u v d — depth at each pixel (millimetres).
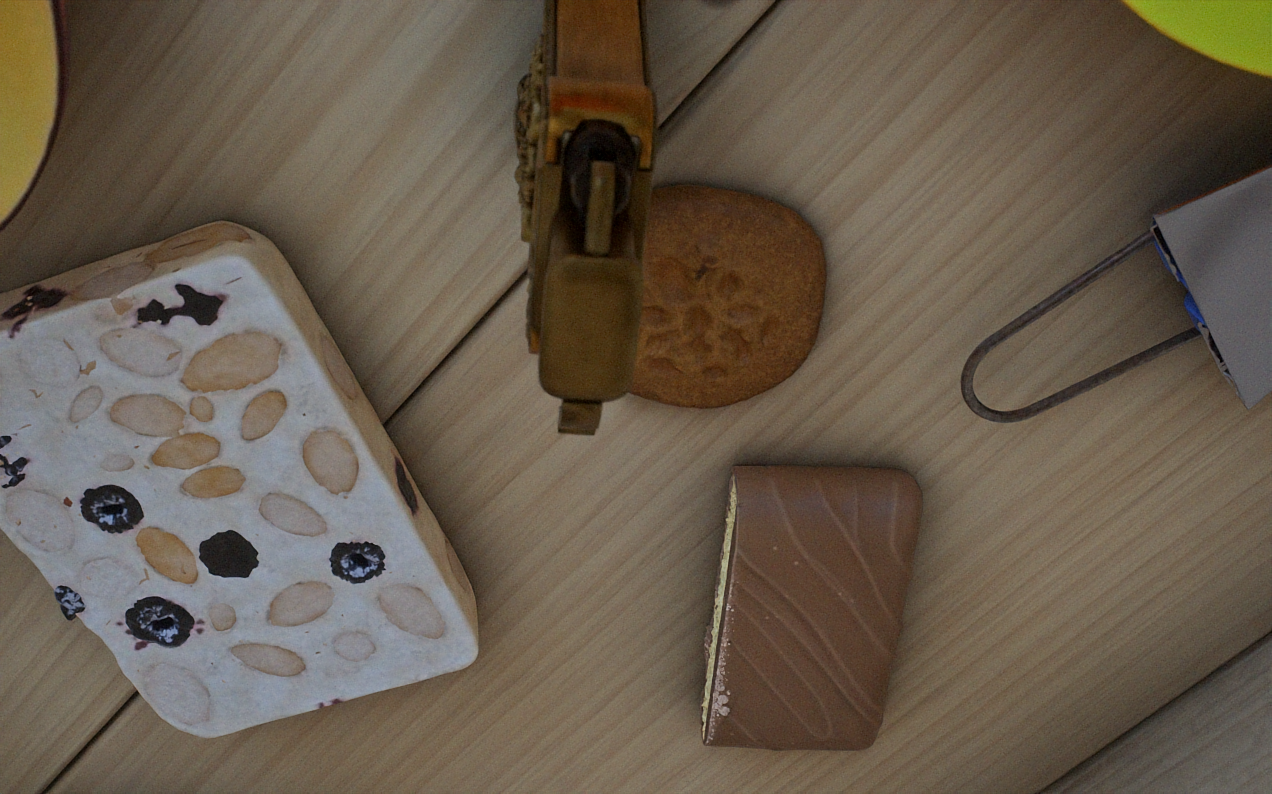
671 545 309
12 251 266
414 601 296
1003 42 250
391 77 250
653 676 330
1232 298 262
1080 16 248
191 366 264
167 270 255
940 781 351
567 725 337
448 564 298
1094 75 253
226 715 312
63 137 254
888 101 255
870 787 352
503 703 333
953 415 292
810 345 276
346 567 290
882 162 261
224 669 305
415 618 299
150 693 308
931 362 285
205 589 293
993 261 273
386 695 330
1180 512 308
